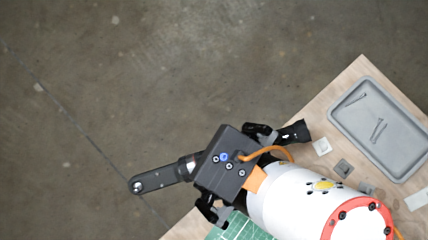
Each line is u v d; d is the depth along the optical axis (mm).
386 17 1845
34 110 1812
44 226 1736
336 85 979
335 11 1854
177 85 1816
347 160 952
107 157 1775
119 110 1805
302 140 758
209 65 1827
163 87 1816
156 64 1833
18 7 1886
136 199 1746
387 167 945
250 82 1812
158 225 1728
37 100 1818
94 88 1822
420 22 1839
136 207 1741
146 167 1765
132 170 1764
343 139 960
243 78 1816
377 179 945
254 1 1868
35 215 1744
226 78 1817
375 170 948
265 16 1857
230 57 1831
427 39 1826
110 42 1852
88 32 1861
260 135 703
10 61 1848
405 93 1792
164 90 1814
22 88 1828
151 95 1812
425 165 947
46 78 1833
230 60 1829
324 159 954
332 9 1855
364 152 936
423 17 1842
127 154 1775
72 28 1865
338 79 981
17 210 1748
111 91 1818
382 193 940
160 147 1777
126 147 1780
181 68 1828
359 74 982
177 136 1783
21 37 1864
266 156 647
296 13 1856
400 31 1834
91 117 1802
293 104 1794
